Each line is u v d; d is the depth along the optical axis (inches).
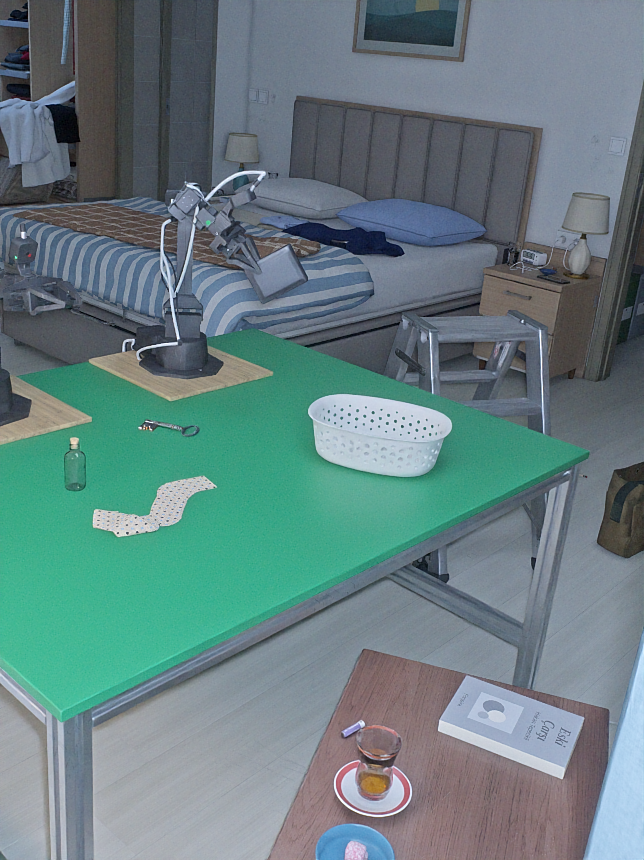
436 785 53.01
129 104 264.66
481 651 104.61
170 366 94.67
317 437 78.05
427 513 71.31
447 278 186.57
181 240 92.61
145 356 97.68
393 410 82.21
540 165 195.16
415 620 109.26
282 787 83.10
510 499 77.85
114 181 275.00
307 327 160.08
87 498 69.10
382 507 71.64
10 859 73.65
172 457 76.96
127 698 51.70
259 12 236.38
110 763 84.11
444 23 201.91
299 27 229.00
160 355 95.19
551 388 191.60
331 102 225.28
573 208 182.38
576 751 56.59
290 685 96.37
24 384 88.37
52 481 71.19
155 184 280.17
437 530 69.77
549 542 88.81
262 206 216.46
